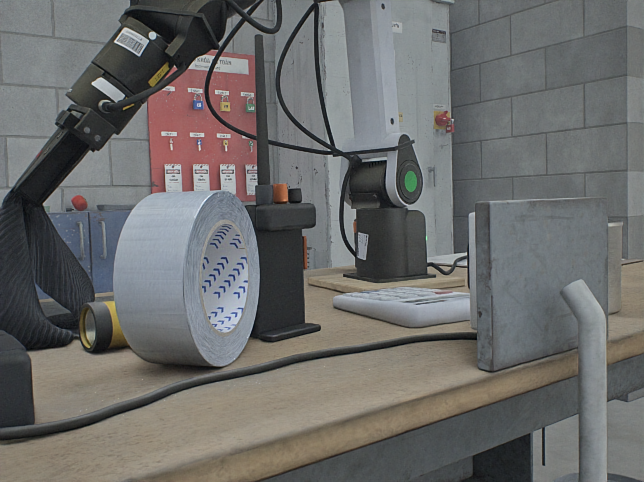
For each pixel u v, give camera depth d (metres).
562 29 2.911
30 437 0.318
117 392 0.391
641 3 2.718
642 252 2.782
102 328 0.486
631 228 2.726
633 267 0.947
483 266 0.407
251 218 0.523
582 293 0.424
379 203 0.794
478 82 3.334
